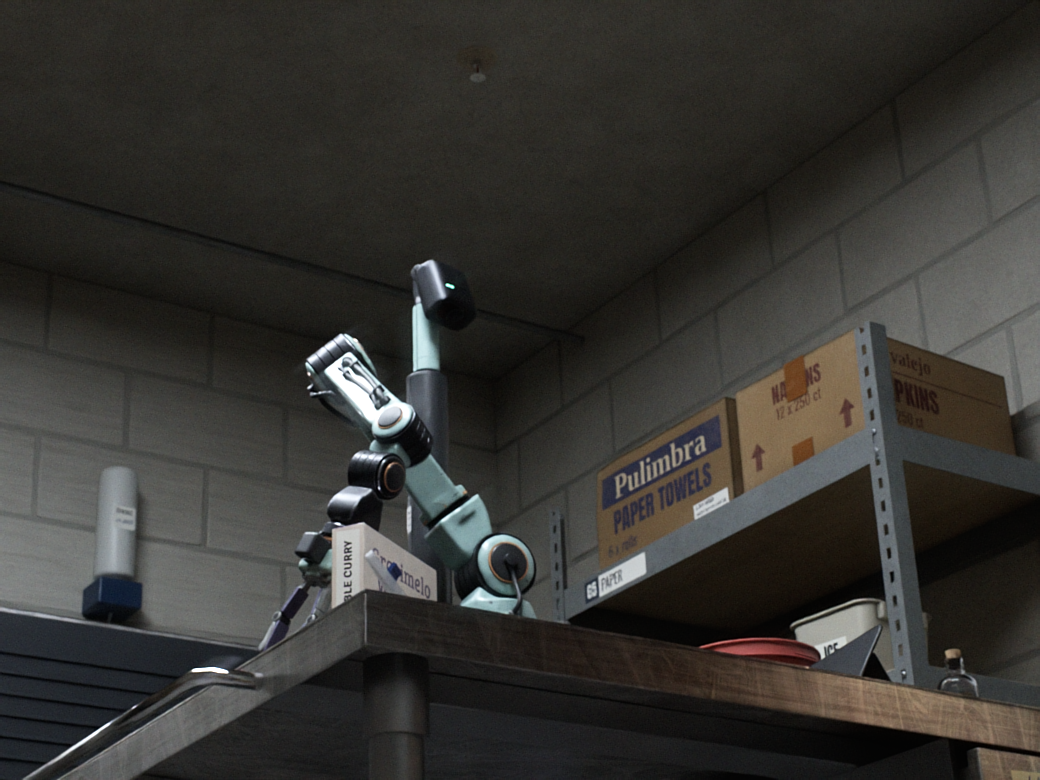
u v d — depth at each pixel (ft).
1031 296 11.421
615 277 14.989
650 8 11.903
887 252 12.593
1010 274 11.604
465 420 16.234
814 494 10.767
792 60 12.454
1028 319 11.403
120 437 14.388
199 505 14.537
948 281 12.048
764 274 13.668
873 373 10.087
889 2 11.933
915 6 11.980
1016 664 10.945
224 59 12.227
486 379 16.536
